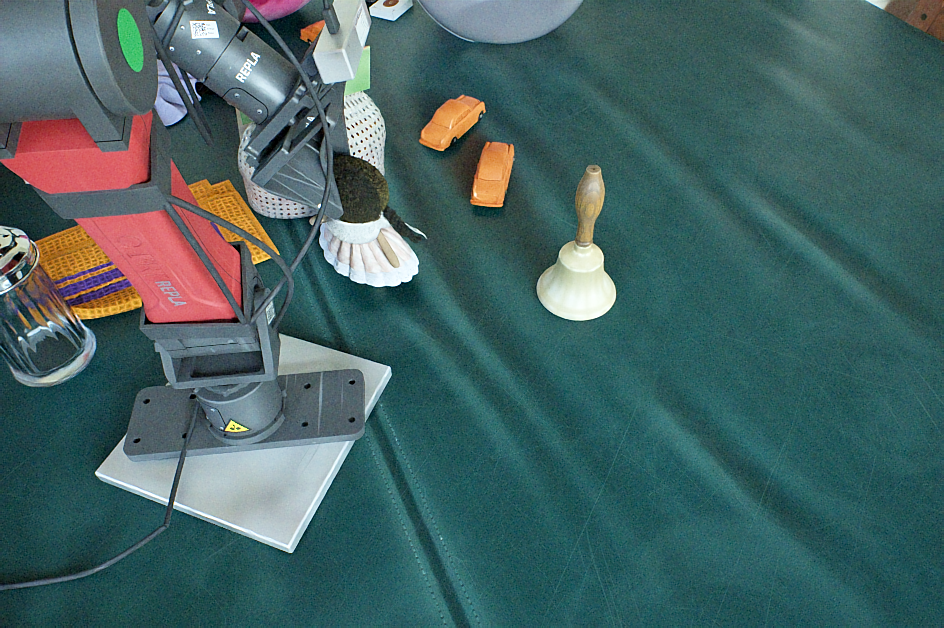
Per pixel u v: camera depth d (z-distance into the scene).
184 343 0.514
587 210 0.629
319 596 0.525
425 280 0.737
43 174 0.335
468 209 0.816
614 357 0.672
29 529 0.561
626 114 0.949
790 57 1.048
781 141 0.908
